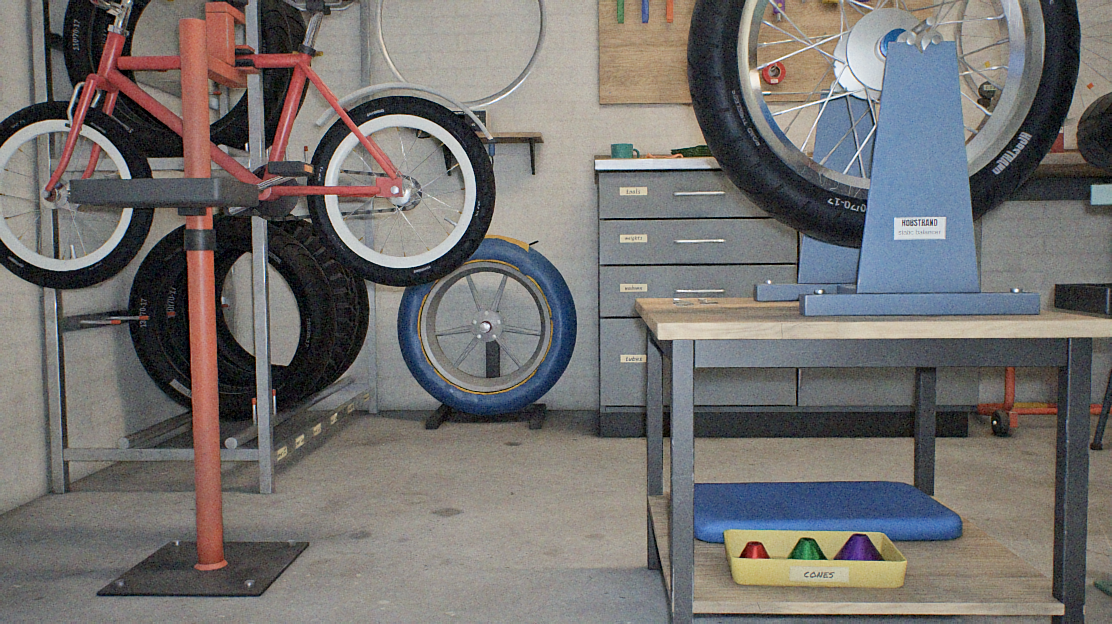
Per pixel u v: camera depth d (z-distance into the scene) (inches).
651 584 68.79
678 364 49.04
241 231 106.70
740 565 51.87
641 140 141.28
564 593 67.15
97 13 98.20
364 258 78.63
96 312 106.39
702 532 59.73
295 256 107.51
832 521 59.61
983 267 140.62
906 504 63.46
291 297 144.84
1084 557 48.91
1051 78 56.29
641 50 139.64
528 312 143.62
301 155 143.35
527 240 142.91
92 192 62.57
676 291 117.24
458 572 71.74
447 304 144.01
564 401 144.31
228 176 122.68
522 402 132.86
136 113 101.92
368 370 142.35
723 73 56.88
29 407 93.60
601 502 91.23
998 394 141.77
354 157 143.06
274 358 145.57
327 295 108.89
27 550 78.05
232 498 93.98
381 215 143.49
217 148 78.56
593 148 141.63
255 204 68.90
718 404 119.53
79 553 77.14
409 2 141.23
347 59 142.13
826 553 56.60
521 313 143.67
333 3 76.82
